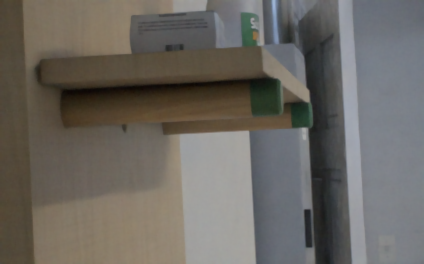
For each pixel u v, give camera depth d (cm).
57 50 79.1
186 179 157.6
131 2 104.8
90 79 73.1
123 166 97.8
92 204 86.5
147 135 108.9
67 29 82.0
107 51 94.2
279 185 239.0
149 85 79.5
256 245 239.5
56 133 77.7
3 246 71.6
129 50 102.8
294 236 238.4
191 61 72.2
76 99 79.2
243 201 223.4
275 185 239.1
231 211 204.3
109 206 92.0
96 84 75.9
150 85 79.5
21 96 71.6
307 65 367.7
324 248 347.8
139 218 103.3
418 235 479.8
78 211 82.3
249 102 77.5
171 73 72.4
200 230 167.6
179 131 117.1
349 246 295.8
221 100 77.7
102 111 78.9
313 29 345.5
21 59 71.6
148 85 79.4
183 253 125.4
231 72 71.9
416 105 480.8
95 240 86.8
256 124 115.8
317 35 337.2
